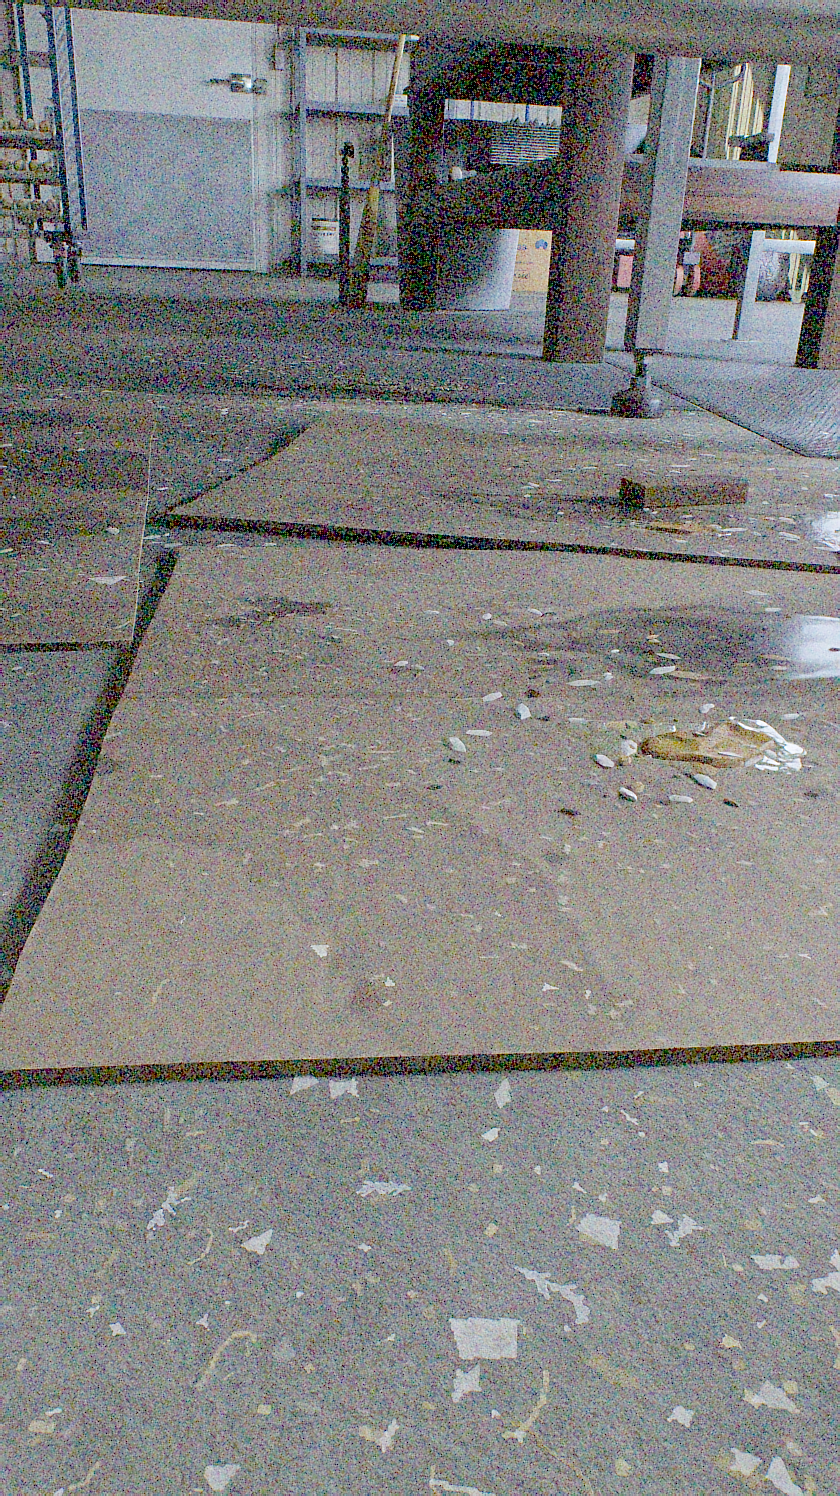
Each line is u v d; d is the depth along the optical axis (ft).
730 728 1.586
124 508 2.731
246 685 1.680
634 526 2.708
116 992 0.987
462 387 5.306
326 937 1.079
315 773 1.412
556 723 1.594
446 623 1.999
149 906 1.116
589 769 1.456
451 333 8.871
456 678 1.745
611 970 1.049
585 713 1.634
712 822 1.333
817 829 1.328
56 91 12.400
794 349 8.817
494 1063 0.937
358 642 1.883
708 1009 1.000
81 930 1.073
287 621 1.972
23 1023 0.943
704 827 1.321
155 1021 0.953
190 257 22.895
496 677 1.756
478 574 2.310
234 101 21.901
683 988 1.027
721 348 8.585
